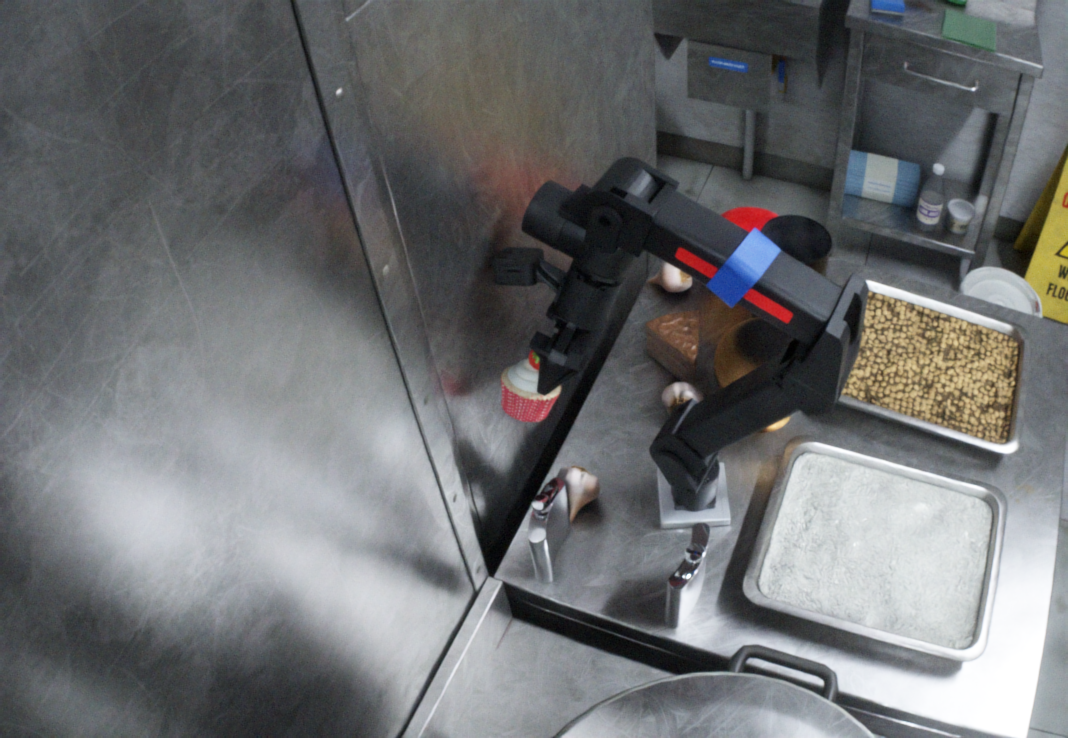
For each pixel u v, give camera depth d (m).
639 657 1.108
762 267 0.778
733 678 0.758
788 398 0.838
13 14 0.293
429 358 0.869
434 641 0.938
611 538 1.127
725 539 1.106
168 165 0.414
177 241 0.438
